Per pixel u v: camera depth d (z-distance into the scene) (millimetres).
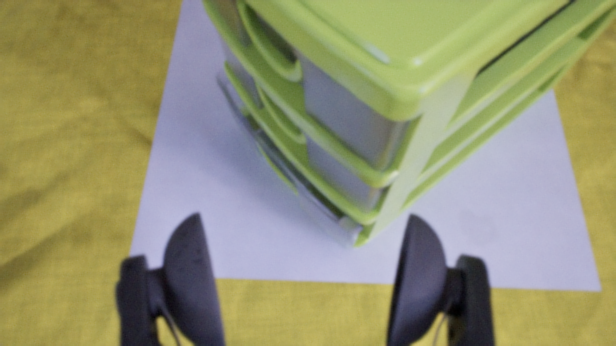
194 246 106
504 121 289
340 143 172
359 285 261
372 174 166
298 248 271
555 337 246
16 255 275
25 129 314
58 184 295
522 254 266
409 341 111
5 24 357
